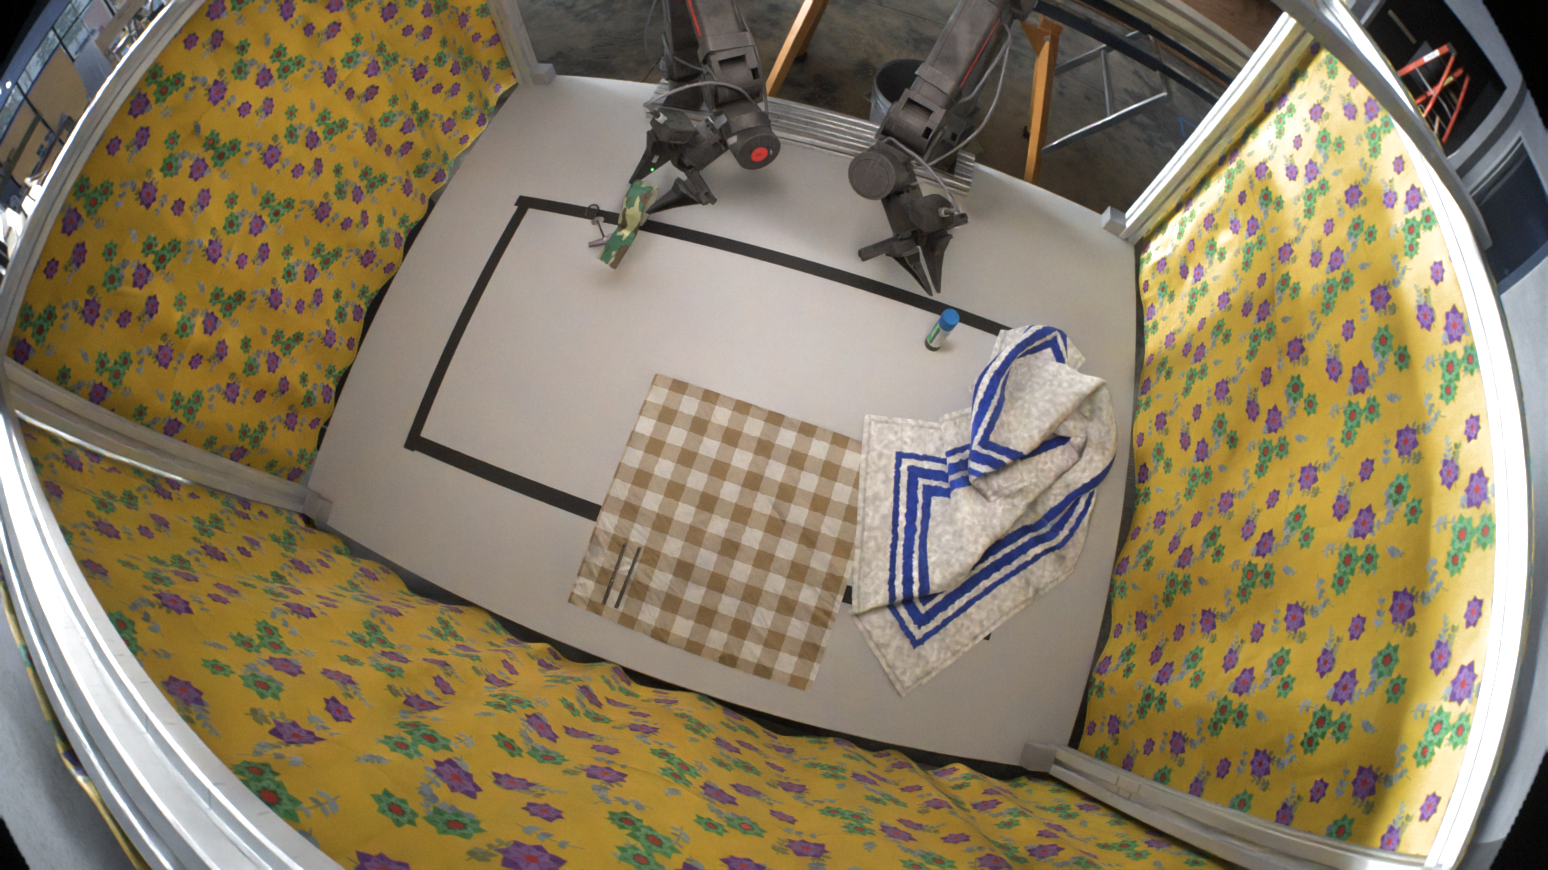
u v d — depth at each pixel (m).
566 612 0.749
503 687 0.490
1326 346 0.394
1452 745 0.103
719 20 0.599
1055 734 0.706
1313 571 0.362
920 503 0.785
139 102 0.247
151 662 0.155
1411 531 0.235
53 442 0.231
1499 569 0.100
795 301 0.868
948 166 0.896
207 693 0.176
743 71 0.641
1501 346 0.114
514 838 0.219
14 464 0.096
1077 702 0.718
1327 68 0.328
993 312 0.871
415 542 0.766
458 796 0.247
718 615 0.752
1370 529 0.292
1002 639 0.745
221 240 0.480
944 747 0.706
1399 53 1.603
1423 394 0.244
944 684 0.730
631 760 0.398
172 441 0.445
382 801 0.196
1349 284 0.355
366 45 0.576
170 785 0.066
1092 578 0.766
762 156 0.711
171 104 0.299
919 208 0.651
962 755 0.702
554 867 0.207
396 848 0.170
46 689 0.054
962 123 0.758
